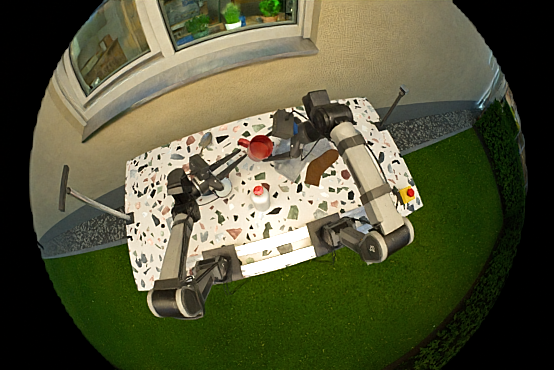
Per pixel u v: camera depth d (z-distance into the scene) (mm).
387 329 1097
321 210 777
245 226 753
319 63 893
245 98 991
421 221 1464
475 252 1251
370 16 605
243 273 648
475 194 1546
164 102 783
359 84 1135
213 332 1131
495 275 650
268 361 1033
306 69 916
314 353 1063
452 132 1894
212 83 813
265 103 1082
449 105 1828
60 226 1109
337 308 1225
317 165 834
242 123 933
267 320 1197
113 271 1238
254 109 1100
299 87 1038
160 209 770
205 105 927
